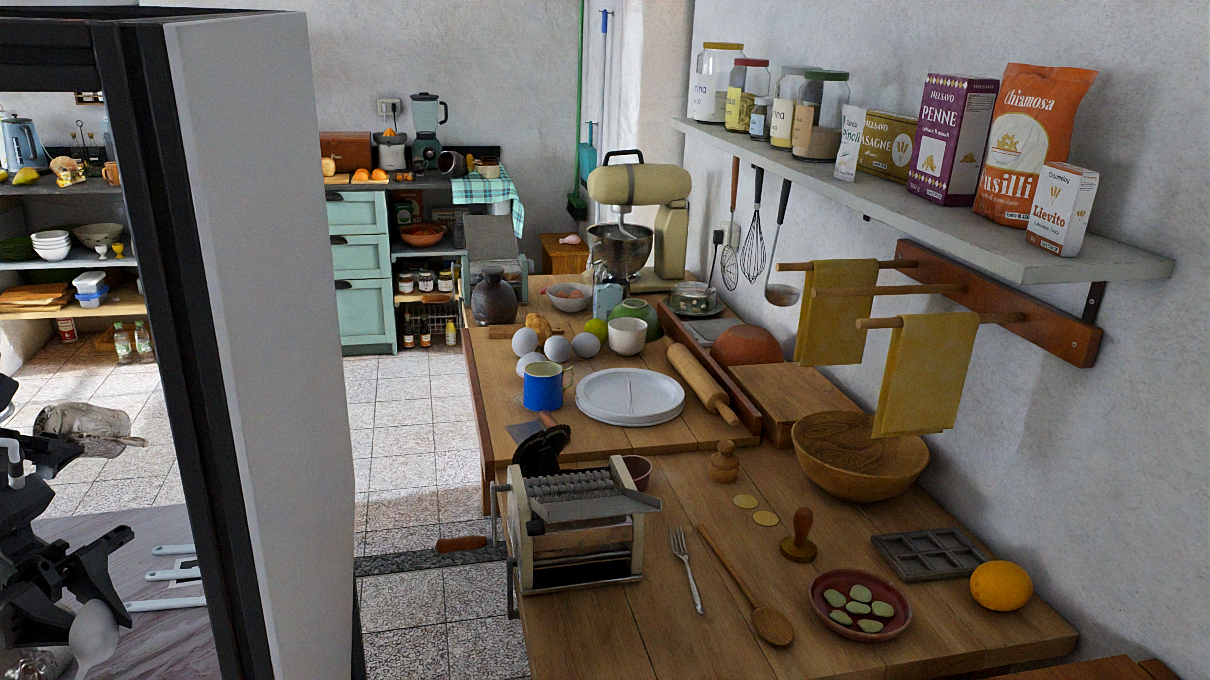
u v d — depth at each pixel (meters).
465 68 4.187
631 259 2.453
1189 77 0.954
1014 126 1.082
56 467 1.045
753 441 1.637
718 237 2.327
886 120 1.408
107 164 3.500
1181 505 0.998
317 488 0.783
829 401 1.689
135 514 1.302
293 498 0.609
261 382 0.505
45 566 0.700
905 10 1.488
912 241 1.497
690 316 2.339
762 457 1.600
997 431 1.312
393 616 2.354
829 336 1.465
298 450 0.661
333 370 1.102
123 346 3.862
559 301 2.288
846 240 1.742
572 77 4.328
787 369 1.836
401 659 2.201
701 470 1.547
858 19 1.645
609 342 1.983
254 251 0.517
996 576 1.177
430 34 4.085
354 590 1.430
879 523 1.402
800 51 1.899
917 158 1.293
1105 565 1.117
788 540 1.323
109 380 3.737
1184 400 0.985
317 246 0.998
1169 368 1.002
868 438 1.566
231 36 0.493
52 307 3.668
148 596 1.125
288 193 0.730
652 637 1.127
